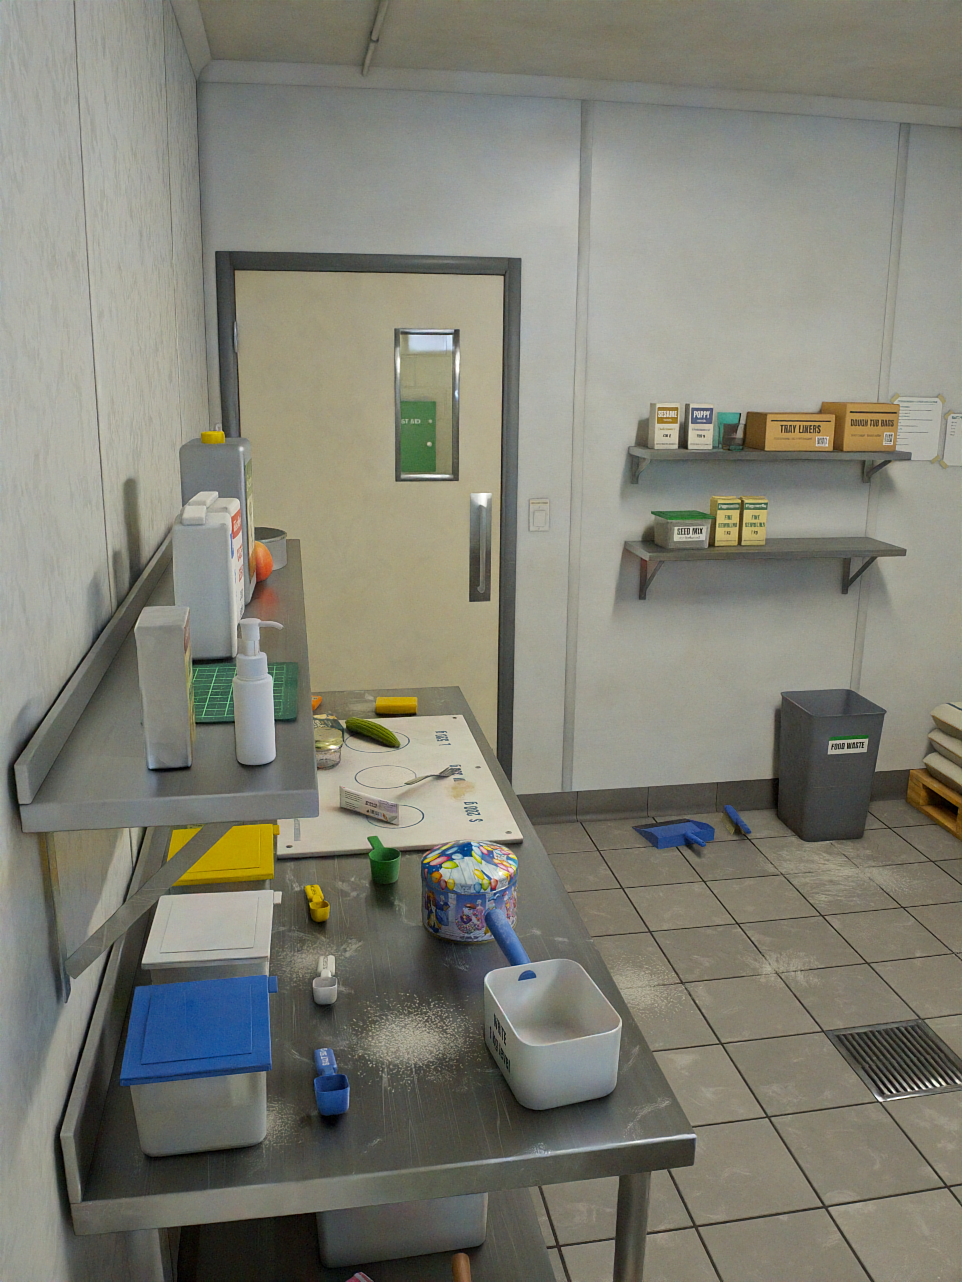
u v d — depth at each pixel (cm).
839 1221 222.7
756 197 376.3
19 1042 97.5
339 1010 145.6
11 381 103.6
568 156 361.8
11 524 102.4
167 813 101.2
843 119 374.7
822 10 275.9
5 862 96.0
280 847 191.9
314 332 362.1
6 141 102.6
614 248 372.3
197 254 330.3
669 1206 227.4
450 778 224.9
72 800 99.7
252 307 356.6
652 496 397.3
